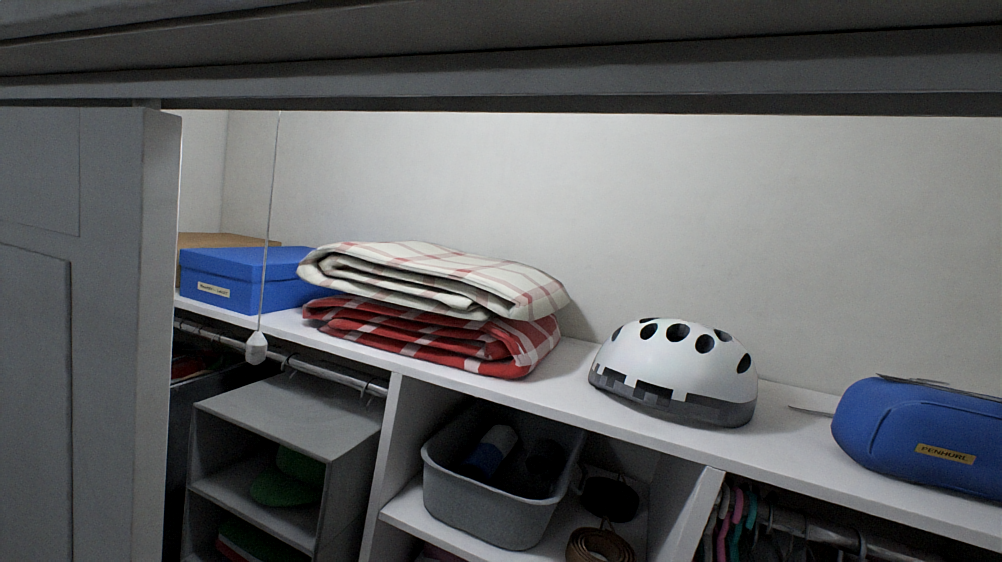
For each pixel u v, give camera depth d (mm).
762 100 168
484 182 911
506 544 616
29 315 401
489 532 621
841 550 467
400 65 201
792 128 682
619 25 148
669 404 507
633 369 527
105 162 313
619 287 822
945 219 621
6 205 386
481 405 894
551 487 774
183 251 818
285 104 269
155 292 327
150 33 211
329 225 1102
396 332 675
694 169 746
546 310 644
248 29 191
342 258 703
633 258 805
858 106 156
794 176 689
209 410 683
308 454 598
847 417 472
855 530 469
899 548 450
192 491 741
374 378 730
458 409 889
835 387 700
